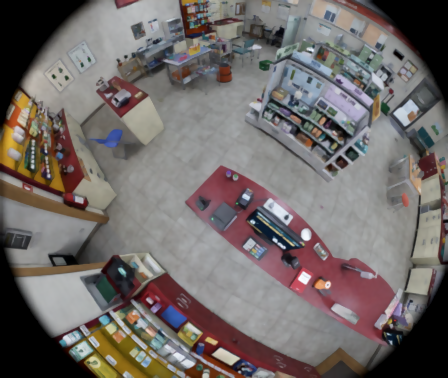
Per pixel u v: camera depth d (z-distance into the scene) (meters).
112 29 1.809
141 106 2.012
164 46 3.012
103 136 2.819
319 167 2.383
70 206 1.364
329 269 1.104
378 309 0.867
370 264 1.914
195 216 2.260
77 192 1.534
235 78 3.418
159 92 3.257
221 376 0.667
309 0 2.258
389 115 3.462
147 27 2.448
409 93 2.229
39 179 0.974
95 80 2.511
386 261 1.890
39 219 0.967
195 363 0.740
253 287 1.912
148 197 2.346
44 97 1.522
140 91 1.954
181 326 1.206
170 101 3.109
